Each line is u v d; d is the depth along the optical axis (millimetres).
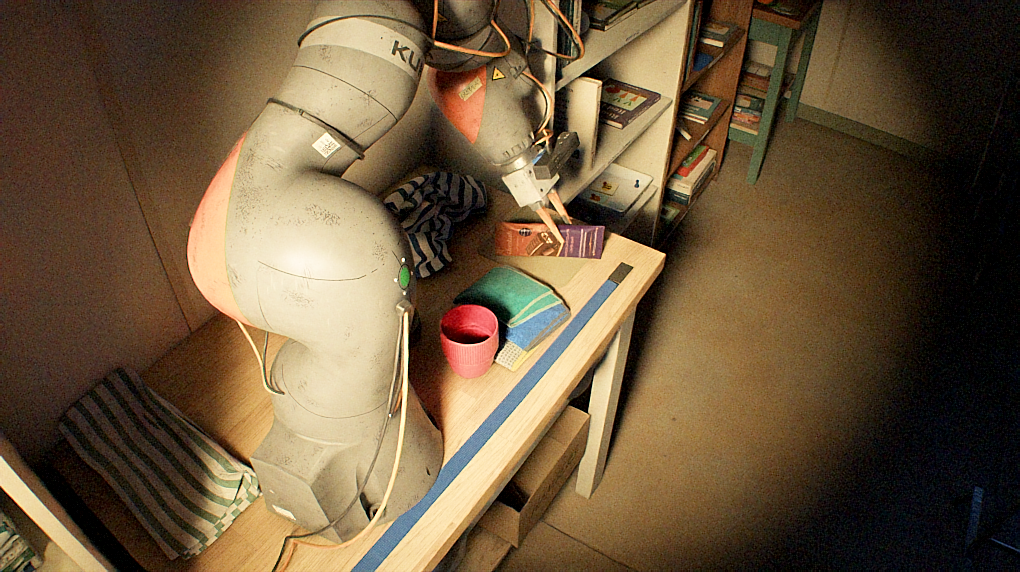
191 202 987
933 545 1581
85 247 844
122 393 941
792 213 2746
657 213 2230
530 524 1413
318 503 734
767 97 2627
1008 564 1507
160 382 996
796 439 1878
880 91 3086
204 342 1065
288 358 750
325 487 742
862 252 2556
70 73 726
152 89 847
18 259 753
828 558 1583
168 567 763
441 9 797
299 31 1038
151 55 822
